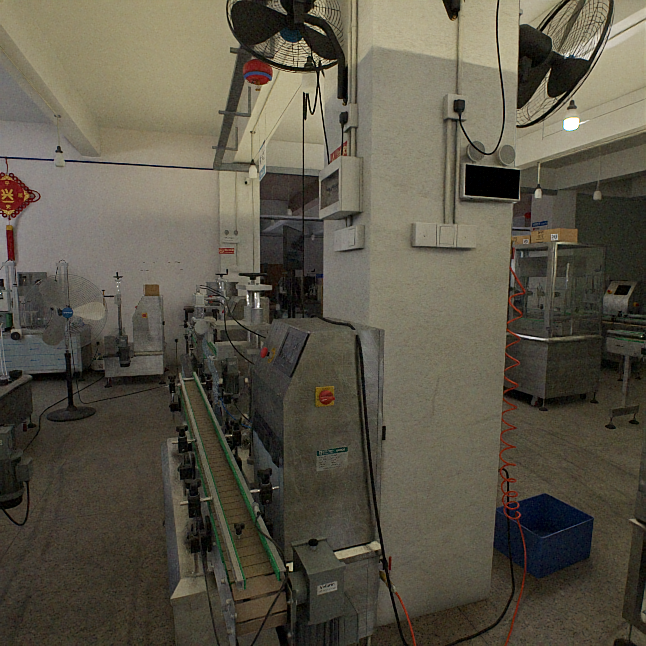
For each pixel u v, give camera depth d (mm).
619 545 2324
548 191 8329
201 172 6774
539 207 8854
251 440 2109
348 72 1697
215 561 1176
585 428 4170
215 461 1588
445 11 1580
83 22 3628
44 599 1908
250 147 5905
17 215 6116
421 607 1841
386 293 1633
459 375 1766
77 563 2164
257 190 6885
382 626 1792
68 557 2209
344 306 1879
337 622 1084
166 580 2058
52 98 4182
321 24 1711
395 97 1561
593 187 8924
